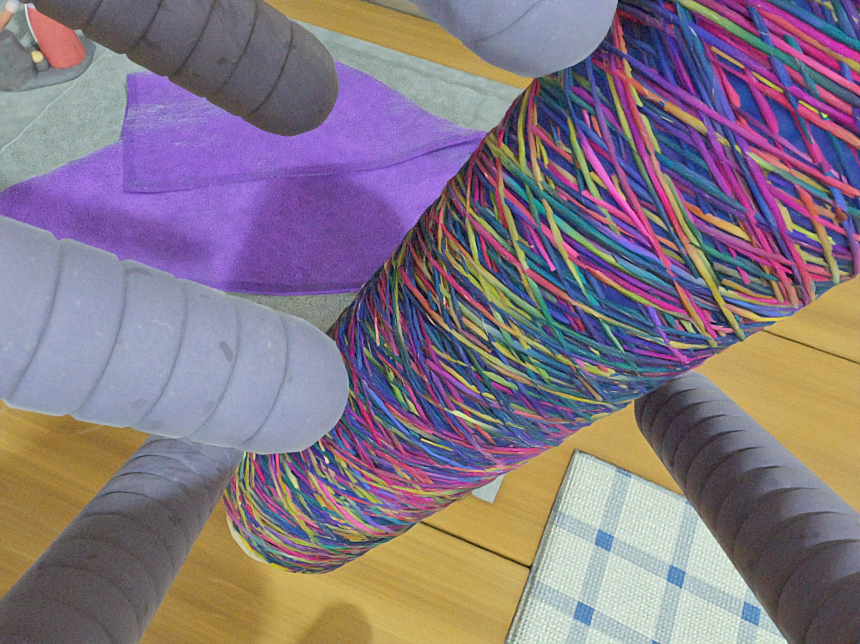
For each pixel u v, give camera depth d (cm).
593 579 25.0
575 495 26.6
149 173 31.8
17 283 5.9
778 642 24.2
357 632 24.0
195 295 7.2
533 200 9.6
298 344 7.9
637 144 8.5
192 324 7.0
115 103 36.4
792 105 7.6
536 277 9.8
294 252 31.4
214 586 24.6
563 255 9.5
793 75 7.5
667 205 8.6
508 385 10.8
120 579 8.8
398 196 33.5
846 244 8.6
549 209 9.5
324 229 32.2
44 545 25.1
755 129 7.9
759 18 7.5
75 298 6.2
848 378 29.9
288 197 32.3
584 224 9.2
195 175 31.9
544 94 9.8
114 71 37.7
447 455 12.2
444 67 38.8
